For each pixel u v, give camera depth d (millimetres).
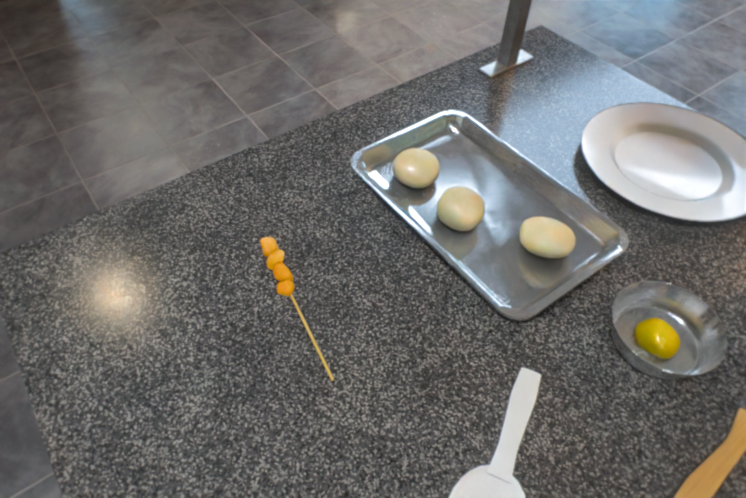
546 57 911
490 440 495
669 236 656
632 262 630
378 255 634
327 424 504
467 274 586
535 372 532
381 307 587
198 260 627
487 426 504
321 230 658
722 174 720
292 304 589
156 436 495
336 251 637
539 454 488
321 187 706
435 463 482
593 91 849
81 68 2484
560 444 493
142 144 2143
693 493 459
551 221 620
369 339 562
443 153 749
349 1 2916
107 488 466
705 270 623
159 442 492
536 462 483
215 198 692
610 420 508
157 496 462
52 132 2187
